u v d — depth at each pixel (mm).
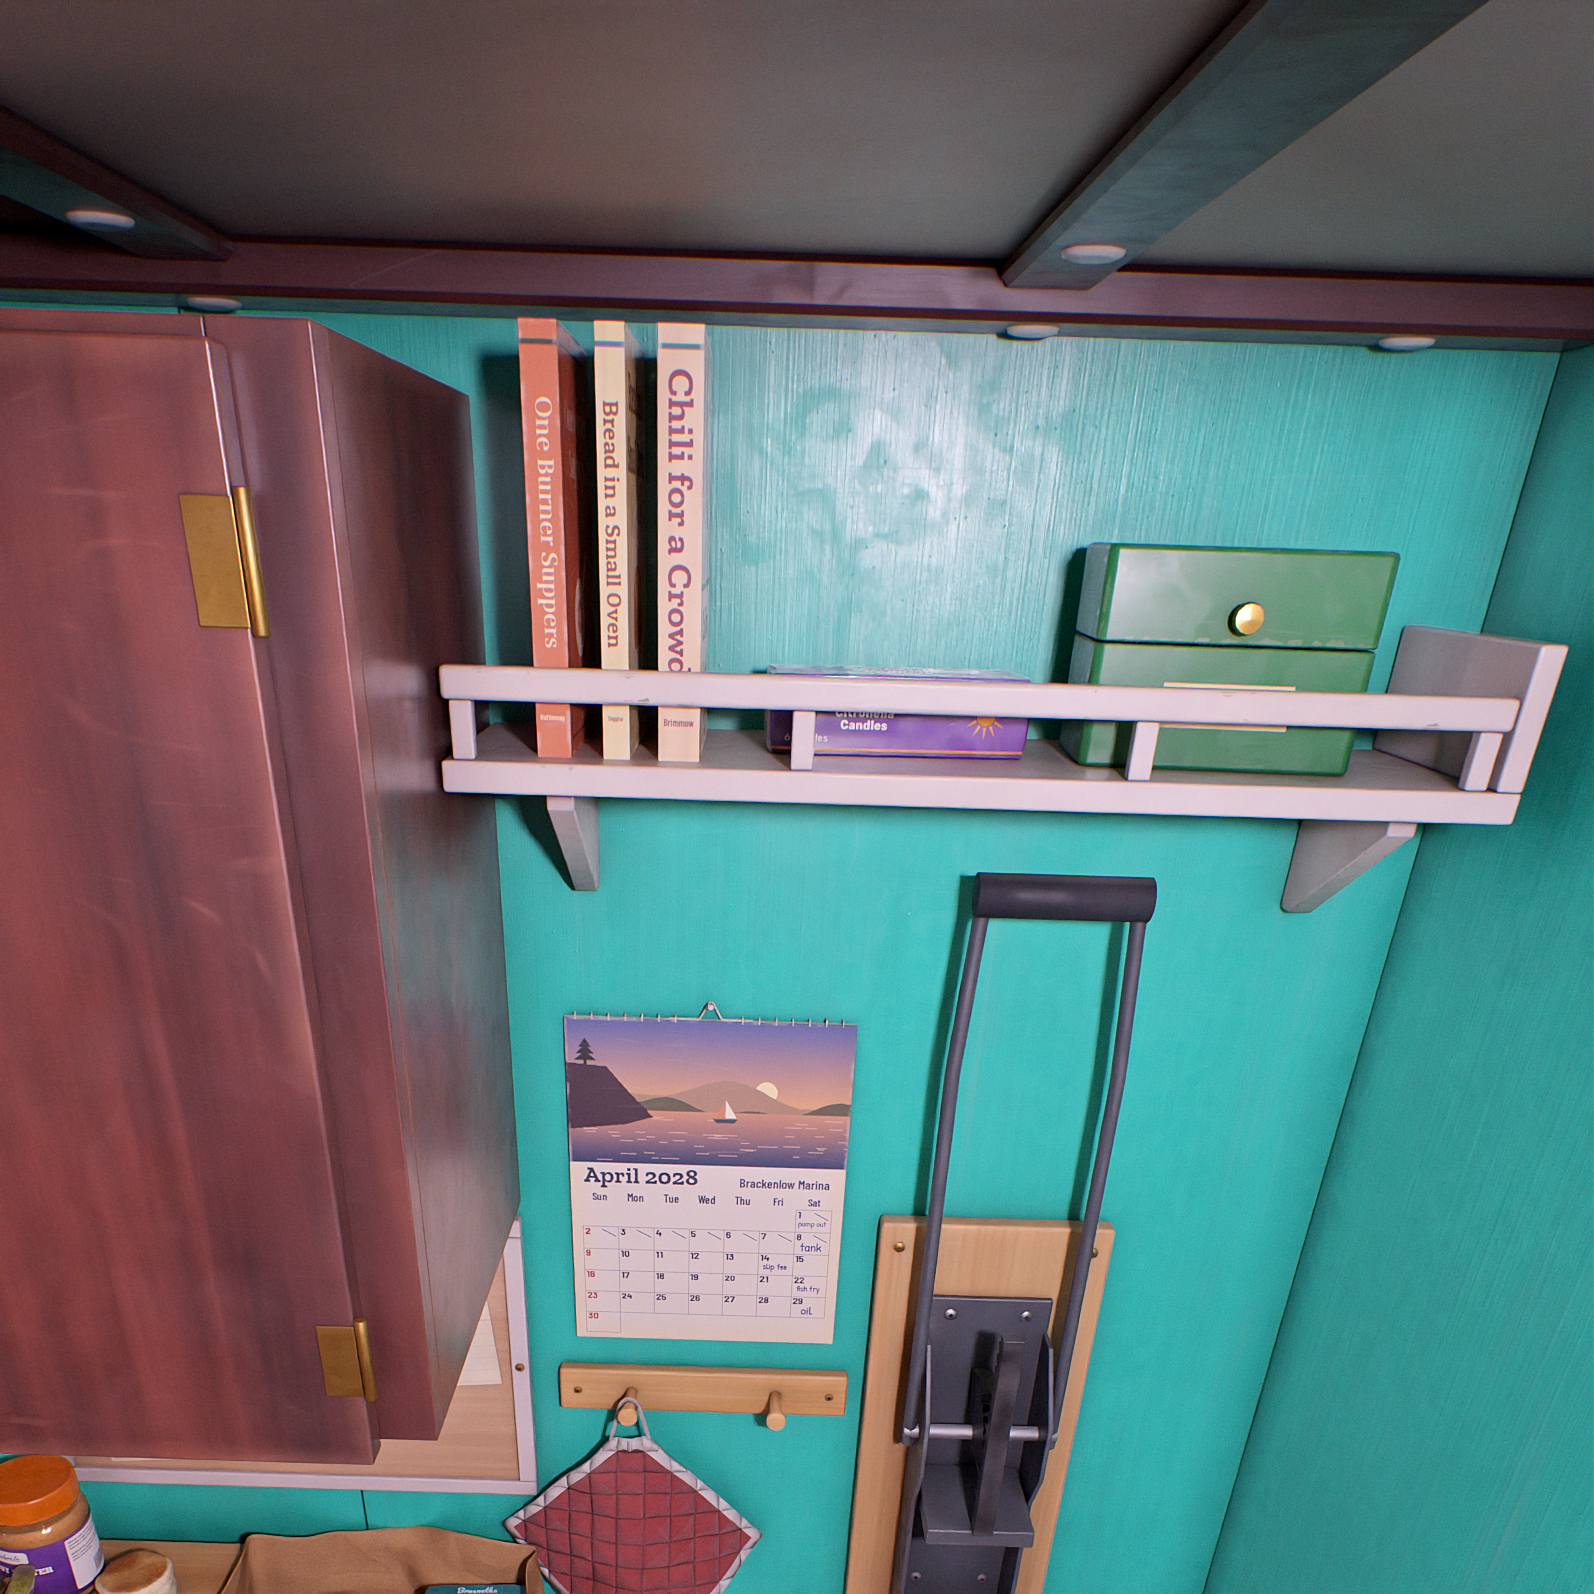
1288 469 774
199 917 583
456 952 768
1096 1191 949
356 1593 1220
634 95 441
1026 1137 997
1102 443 768
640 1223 1032
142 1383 715
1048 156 496
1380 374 750
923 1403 1043
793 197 569
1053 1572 1226
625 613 688
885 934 918
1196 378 752
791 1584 1238
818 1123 986
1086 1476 1166
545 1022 955
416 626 654
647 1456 1109
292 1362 706
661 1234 1037
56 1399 721
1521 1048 761
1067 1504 1183
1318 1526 1002
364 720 570
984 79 415
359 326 744
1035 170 515
